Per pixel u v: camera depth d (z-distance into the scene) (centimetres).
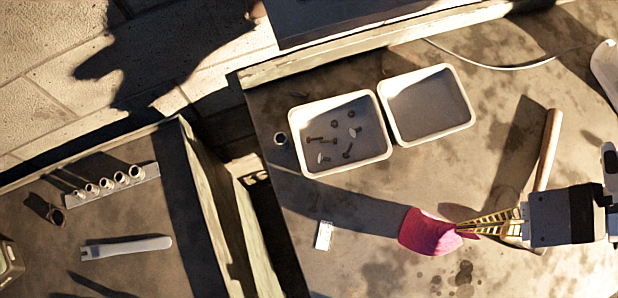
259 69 76.6
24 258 69.5
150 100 75.2
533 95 81.7
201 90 79.4
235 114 95.4
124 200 73.1
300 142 78.0
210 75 75.5
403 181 77.0
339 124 79.6
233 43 68.5
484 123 80.0
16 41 44.5
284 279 158.3
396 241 74.0
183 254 70.6
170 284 69.1
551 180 76.7
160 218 72.3
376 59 83.6
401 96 81.1
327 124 79.6
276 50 75.7
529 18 87.1
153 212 72.6
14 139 65.5
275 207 166.0
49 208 70.9
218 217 79.9
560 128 79.7
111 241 71.0
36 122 64.4
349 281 72.2
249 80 77.8
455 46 84.6
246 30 66.3
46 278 68.6
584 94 81.9
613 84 80.6
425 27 81.0
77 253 70.2
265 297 101.3
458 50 84.4
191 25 59.6
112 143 74.6
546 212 49.2
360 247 73.8
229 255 77.3
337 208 75.7
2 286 66.1
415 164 77.8
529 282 71.3
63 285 68.4
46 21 44.5
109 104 70.9
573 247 72.8
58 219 72.0
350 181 77.0
